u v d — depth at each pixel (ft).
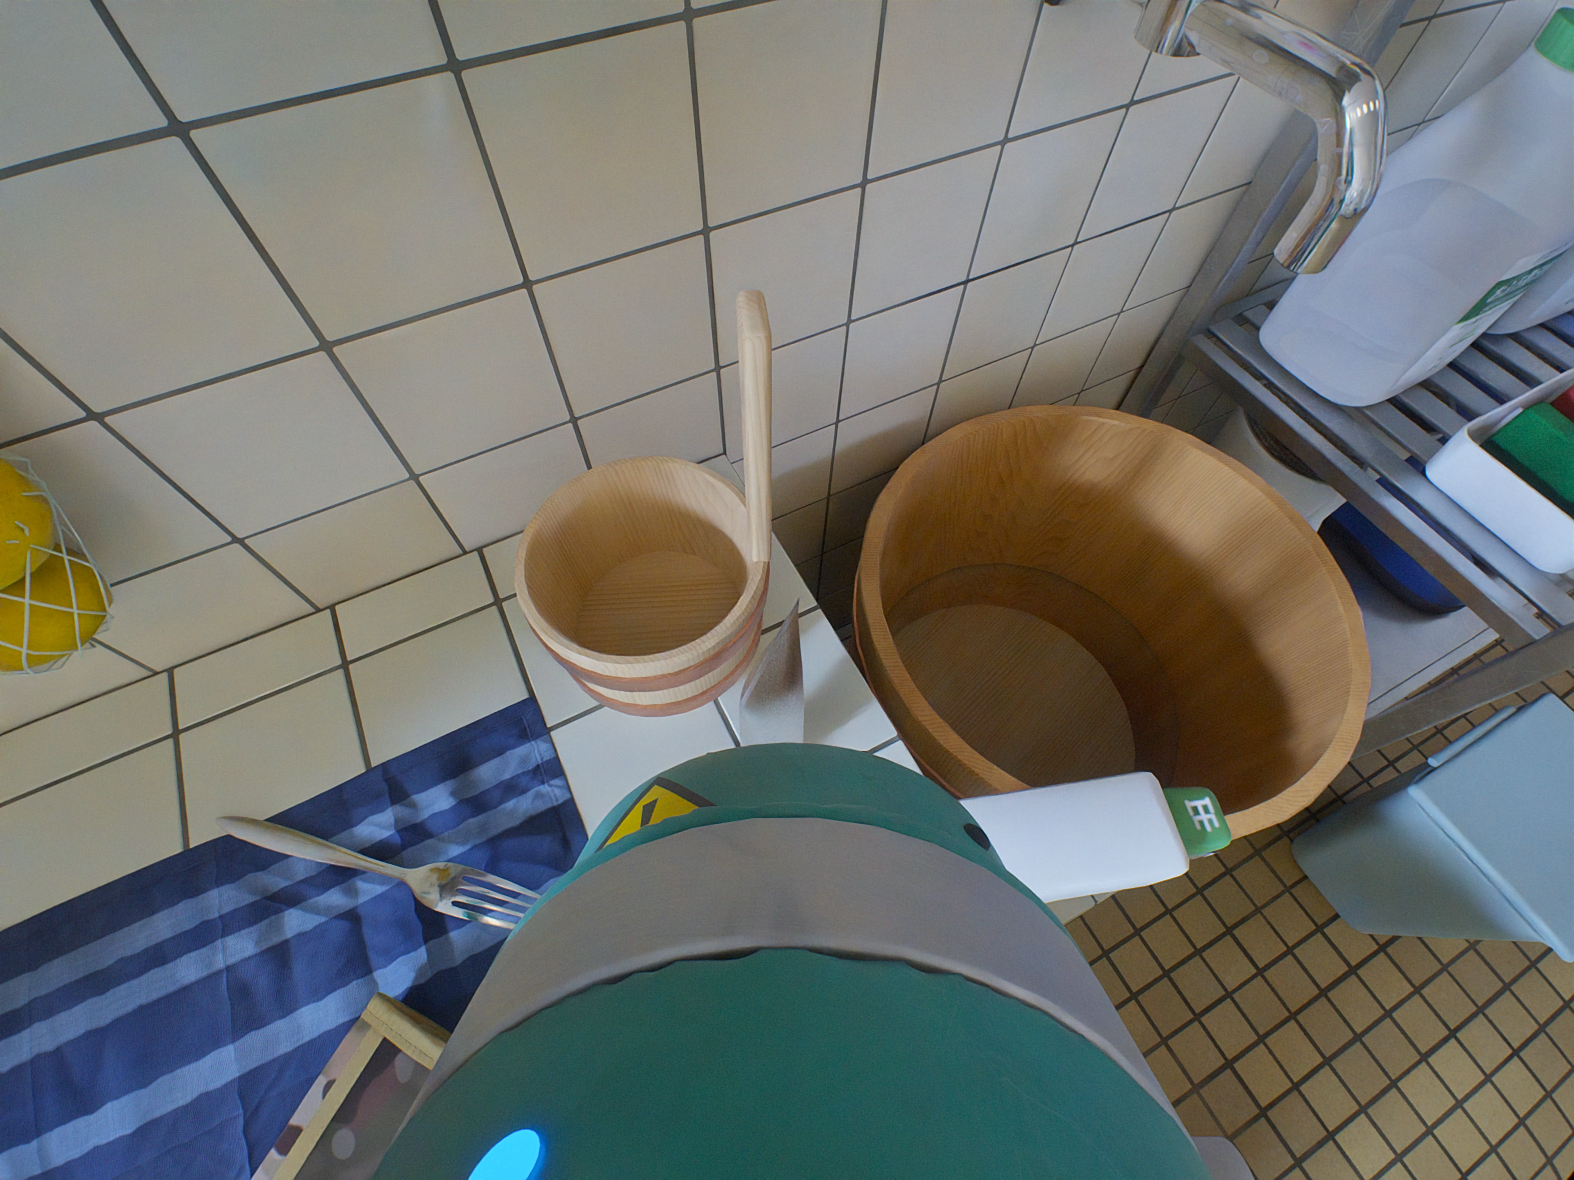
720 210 1.258
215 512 1.255
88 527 1.165
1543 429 1.763
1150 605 2.401
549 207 1.114
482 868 1.281
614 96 1.032
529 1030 0.177
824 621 1.543
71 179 0.826
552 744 1.405
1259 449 2.368
